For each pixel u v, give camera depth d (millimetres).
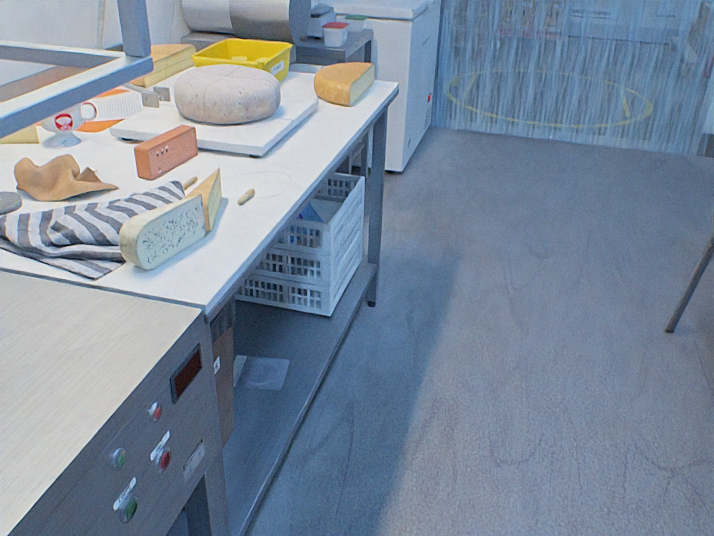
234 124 1659
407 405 2110
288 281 2132
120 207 1208
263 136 1588
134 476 889
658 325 2536
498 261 2933
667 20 6975
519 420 2064
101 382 860
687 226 3292
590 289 2750
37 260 1121
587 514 1762
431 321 2518
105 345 928
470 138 4344
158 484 961
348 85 1904
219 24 2525
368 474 1860
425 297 2662
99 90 691
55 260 1114
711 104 4008
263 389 1854
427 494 1805
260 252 1215
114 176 1445
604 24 7151
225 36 2550
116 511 858
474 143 4262
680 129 4630
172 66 2169
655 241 3142
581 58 6472
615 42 7193
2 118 570
